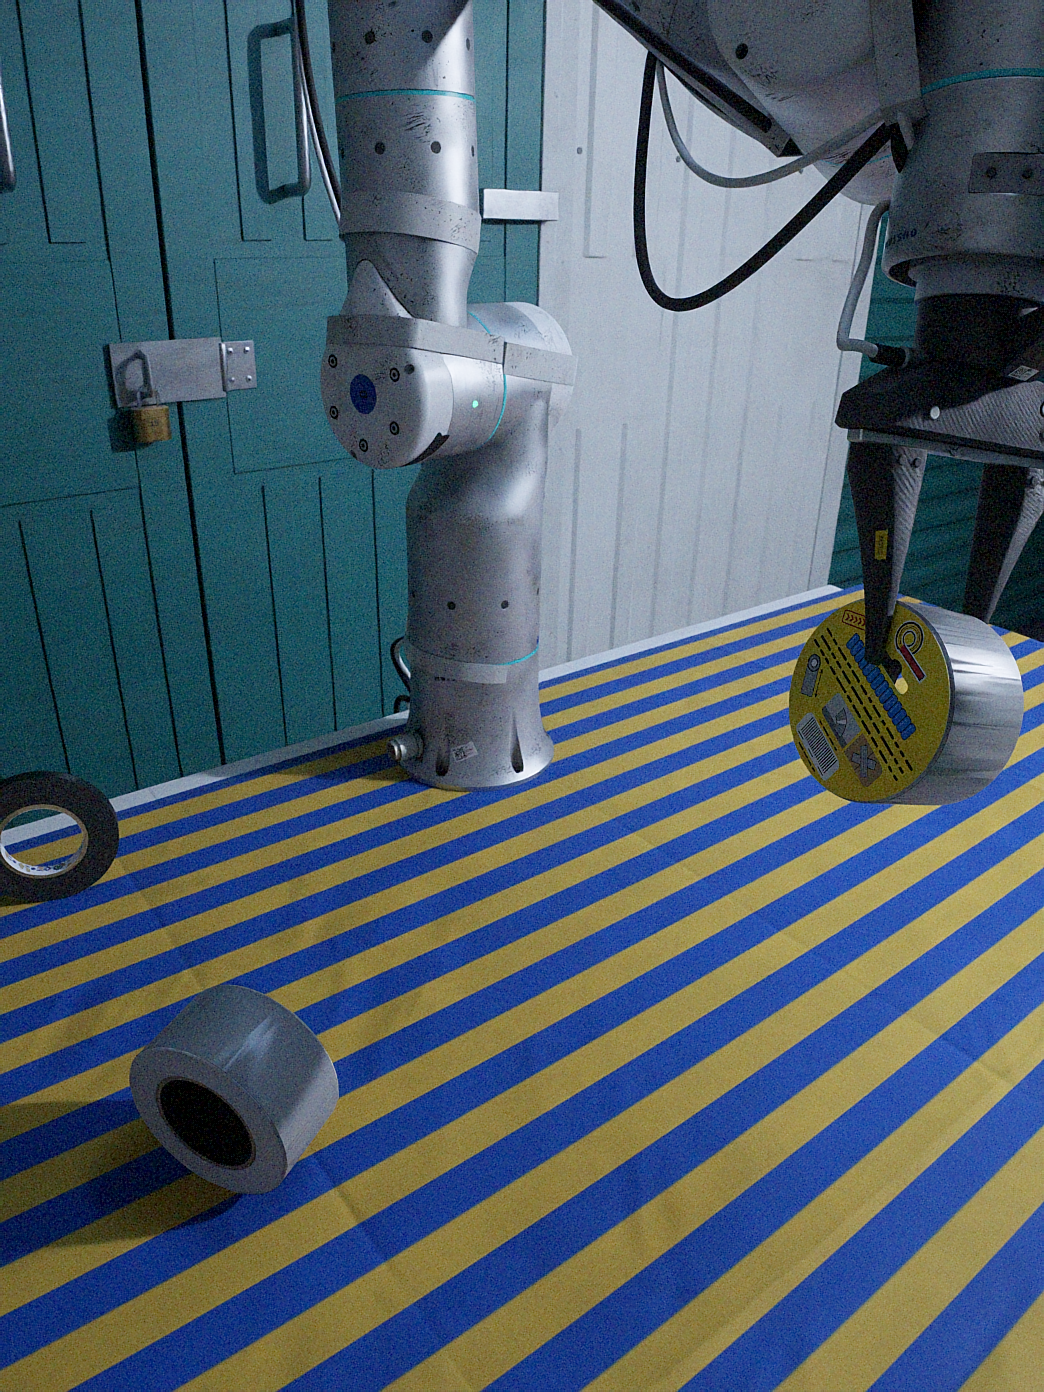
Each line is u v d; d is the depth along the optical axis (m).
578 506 1.706
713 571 1.997
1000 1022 0.669
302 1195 0.538
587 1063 0.632
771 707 1.107
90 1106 0.587
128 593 1.284
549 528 1.686
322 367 0.773
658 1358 0.462
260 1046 0.513
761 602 2.122
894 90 0.411
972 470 2.739
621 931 0.752
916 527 2.638
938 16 0.408
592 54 1.409
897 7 0.407
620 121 1.482
